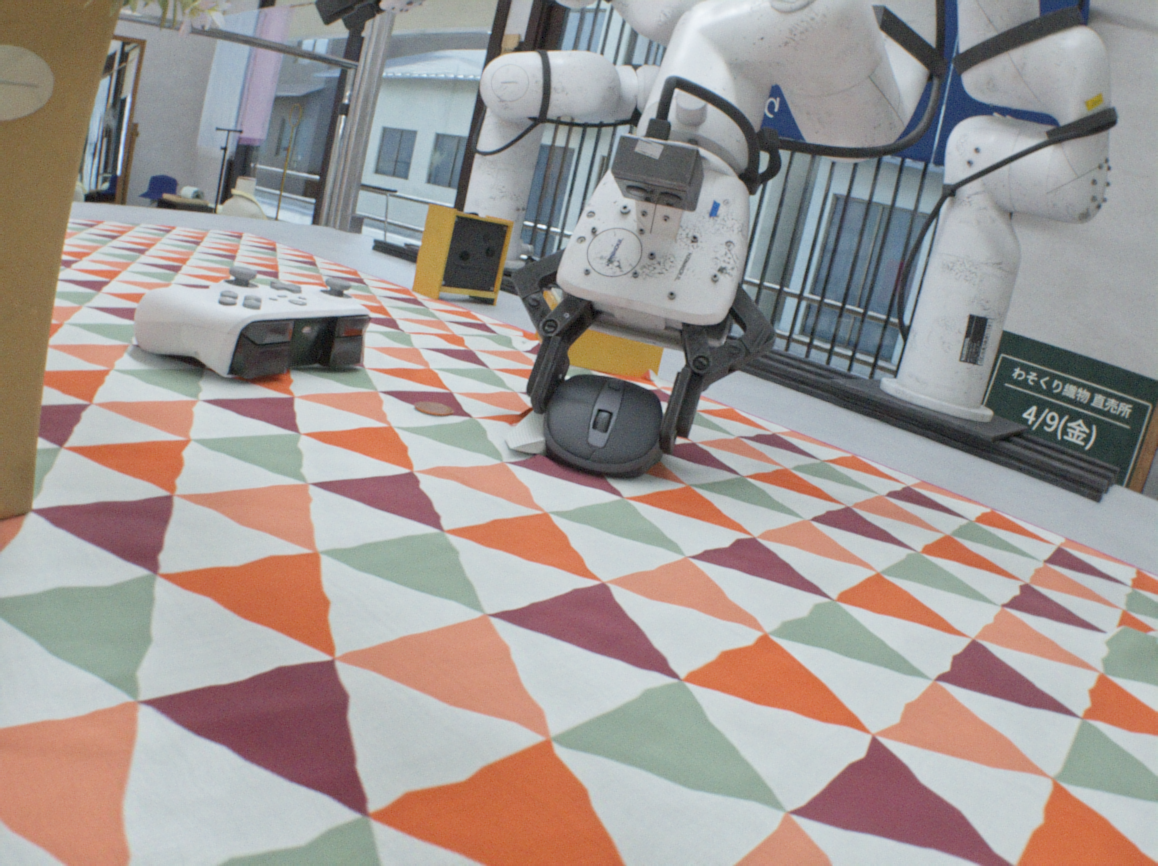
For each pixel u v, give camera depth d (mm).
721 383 817
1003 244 763
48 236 221
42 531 240
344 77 4067
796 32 449
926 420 786
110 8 207
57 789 142
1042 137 711
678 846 177
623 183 421
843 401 844
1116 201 1821
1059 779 226
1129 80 1753
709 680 255
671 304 451
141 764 159
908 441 746
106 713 171
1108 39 1773
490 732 205
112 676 184
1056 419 1707
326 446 386
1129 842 194
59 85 203
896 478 584
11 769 142
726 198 469
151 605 220
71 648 189
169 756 165
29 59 189
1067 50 635
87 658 188
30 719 159
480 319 870
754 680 260
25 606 199
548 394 454
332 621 239
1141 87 1733
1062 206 710
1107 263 1854
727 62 489
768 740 227
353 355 531
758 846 181
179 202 4149
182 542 261
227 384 446
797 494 485
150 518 270
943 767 226
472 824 171
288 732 185
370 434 416
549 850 168
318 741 185
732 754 217
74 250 779
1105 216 1845
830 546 406
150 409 377
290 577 258
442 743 196
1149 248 1774
